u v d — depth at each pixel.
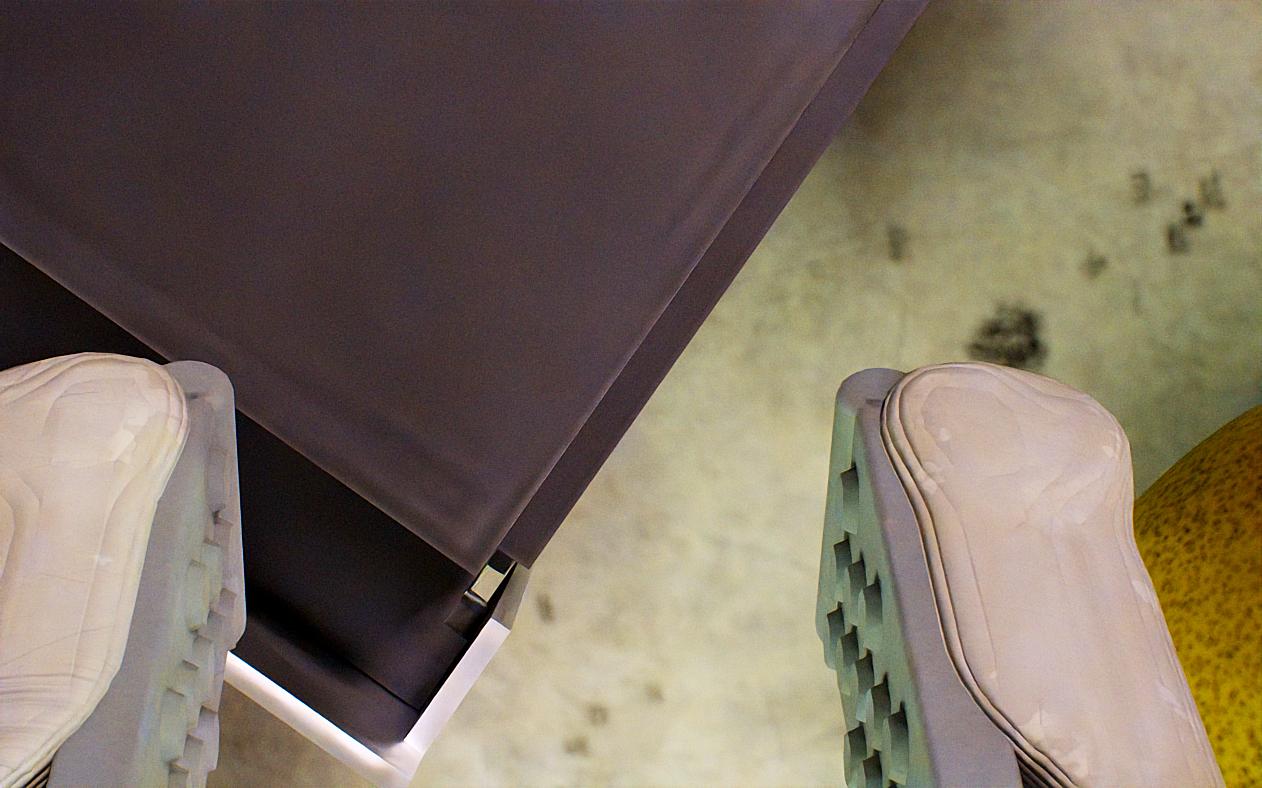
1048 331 0.356
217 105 0.177
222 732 0.410
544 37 0.178
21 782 0.110
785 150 0.222
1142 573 0.124
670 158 0.178
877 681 0.126
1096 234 0.350
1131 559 0.125
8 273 0.208
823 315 0.363
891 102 0.351
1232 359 0.351
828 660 0.137
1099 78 0.343
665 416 0.374
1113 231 0.349
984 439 0.128
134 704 0.113
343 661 0.208
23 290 0.208
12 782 0.109
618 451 0.377
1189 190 0.345
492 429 0.178
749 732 0.387
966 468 0.126
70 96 0.177
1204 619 0.299
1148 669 0.118
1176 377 0.354
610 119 0.178
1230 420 0.354
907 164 0.353
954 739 0.114
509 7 0.178
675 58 0.178
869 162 0.354
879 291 0.360
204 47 0.177
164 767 0.117
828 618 0.137
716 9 0.178
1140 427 0.357
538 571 0.387
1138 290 0.351
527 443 0.178
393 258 0.178
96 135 0.177
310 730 0.176
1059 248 0.352
